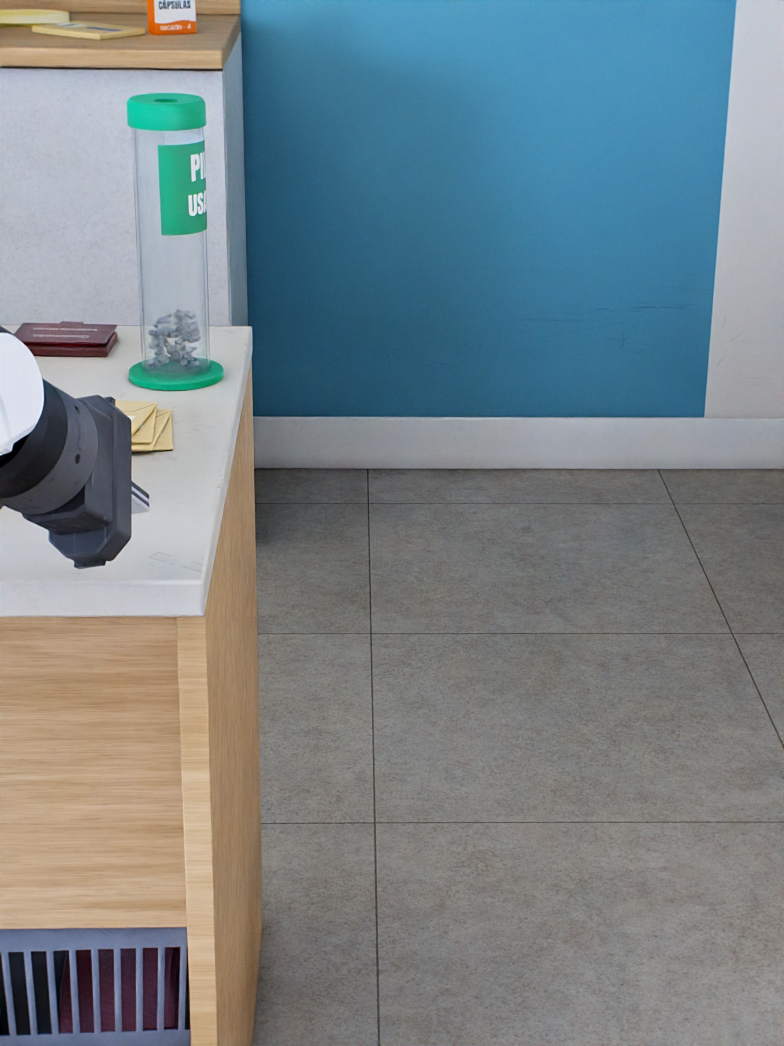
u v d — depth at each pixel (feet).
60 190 10.080
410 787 8.435
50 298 10.298
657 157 11.734
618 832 8.092
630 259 11.971
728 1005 6.952
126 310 10.333
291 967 7.140
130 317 10.349
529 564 10.898
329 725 8.987
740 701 9.278
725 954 7.255
